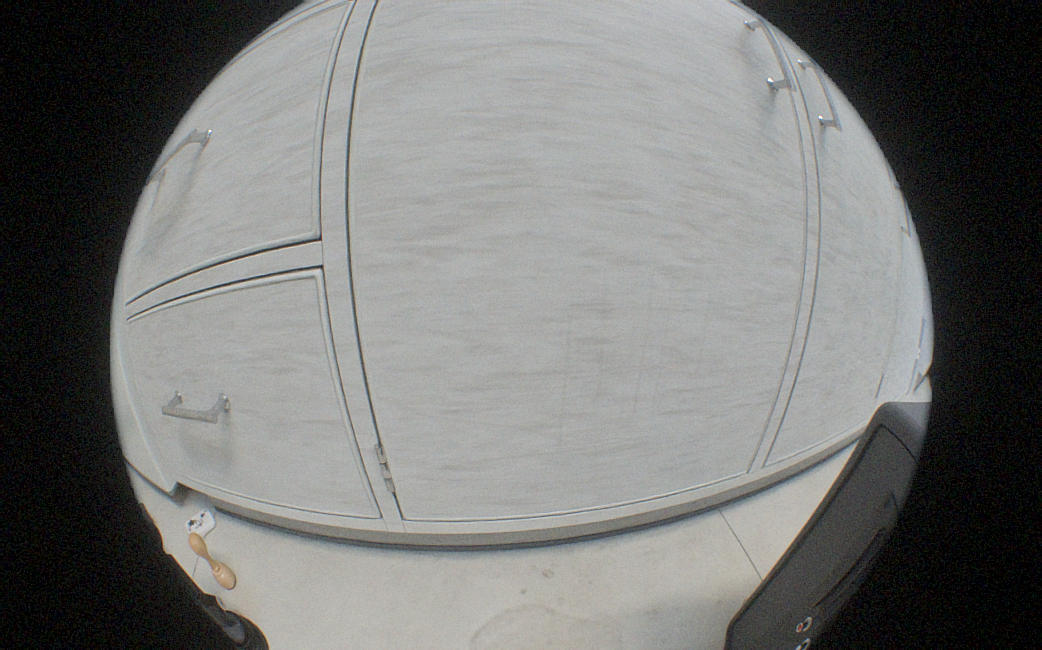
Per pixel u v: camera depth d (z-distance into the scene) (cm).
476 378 24.5
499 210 20.4
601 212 21.0
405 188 19.1
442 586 33.5
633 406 27.0
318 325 21.6
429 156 18.5
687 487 32.2
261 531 34.6
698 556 35.5
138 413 21.2
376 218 19.5
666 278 23.2
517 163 19.3
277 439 24.7
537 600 32.2
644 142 19.3
